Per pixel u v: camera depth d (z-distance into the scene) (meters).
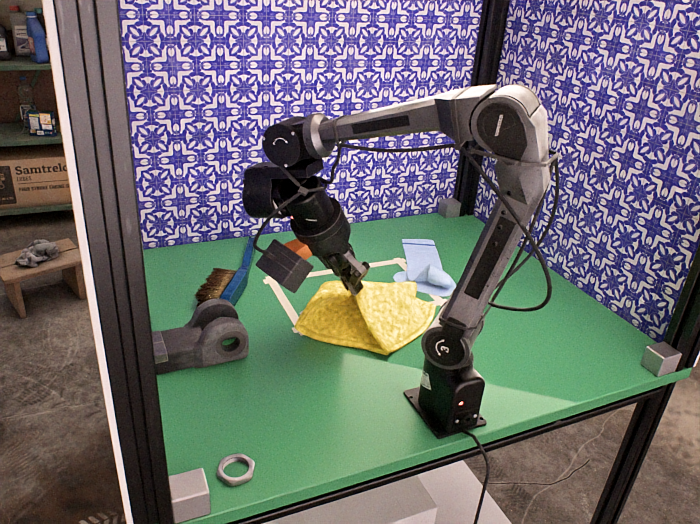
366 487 0.729
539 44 1.137
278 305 1.008
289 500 0.667
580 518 1.703
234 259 1.146
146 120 1.054
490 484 1.801
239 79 1.088
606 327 1.006
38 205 3.161
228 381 0.824
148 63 1.013
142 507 0.582
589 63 1.030
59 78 0.385
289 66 1.115
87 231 0.438
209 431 0.737
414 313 0.984
